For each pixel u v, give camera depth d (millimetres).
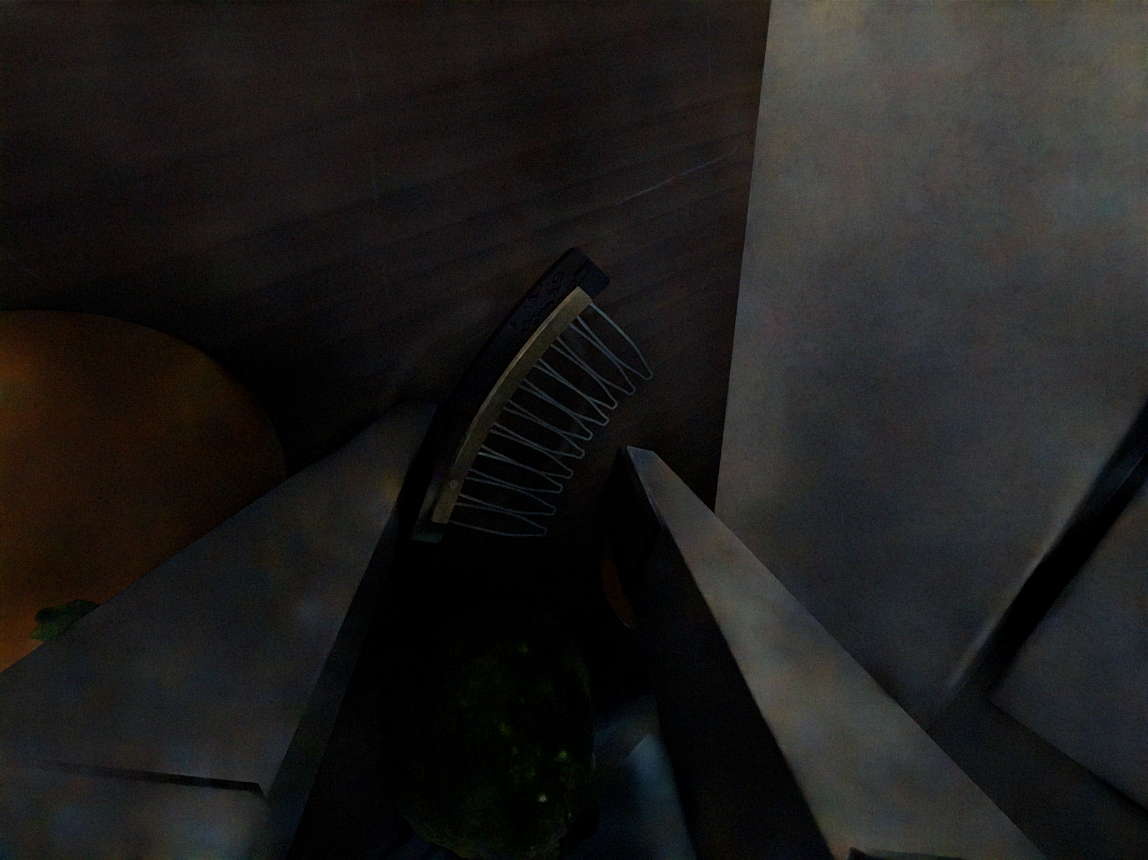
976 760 413
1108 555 258
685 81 134
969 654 299
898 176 232
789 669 62
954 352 242
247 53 83
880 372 275
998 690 336
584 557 203
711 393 204
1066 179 189
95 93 76
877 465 299
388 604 153
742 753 56
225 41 81
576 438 170
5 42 69
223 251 93
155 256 88
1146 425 278
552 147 121
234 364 102
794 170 270
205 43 80
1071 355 208
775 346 324
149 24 76
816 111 250
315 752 53
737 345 350
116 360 64
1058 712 310
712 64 137
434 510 134
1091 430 212
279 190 94
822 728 54
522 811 123
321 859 189
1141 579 250
